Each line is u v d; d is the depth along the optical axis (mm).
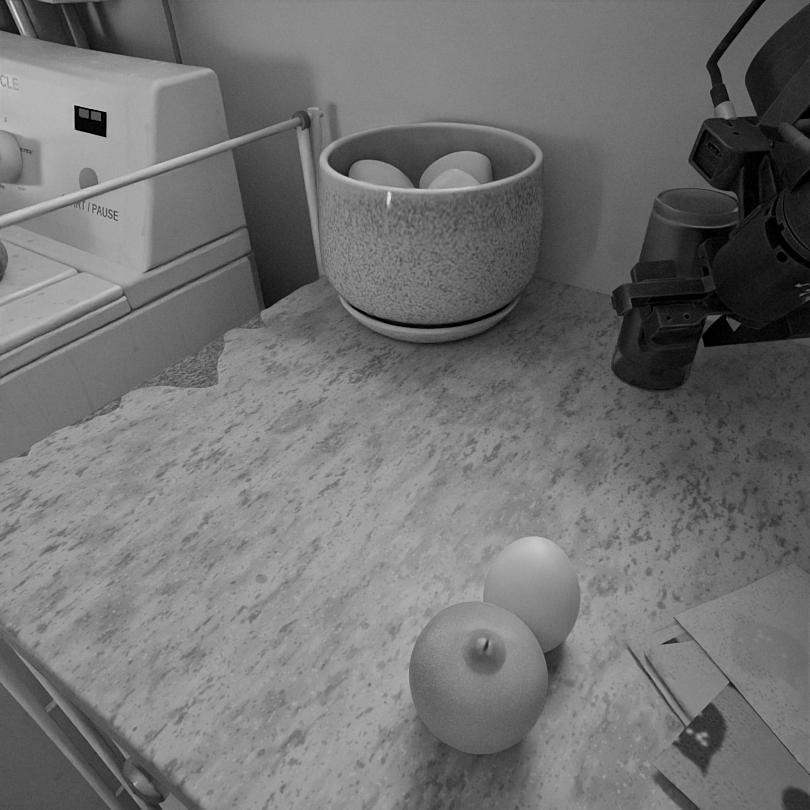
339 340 568
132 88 557
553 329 575
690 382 506
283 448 453
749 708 296
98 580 367
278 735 295
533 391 501
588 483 419
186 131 583
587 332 569
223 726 299
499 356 542
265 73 716
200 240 640
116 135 581
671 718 298
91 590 361
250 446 456
